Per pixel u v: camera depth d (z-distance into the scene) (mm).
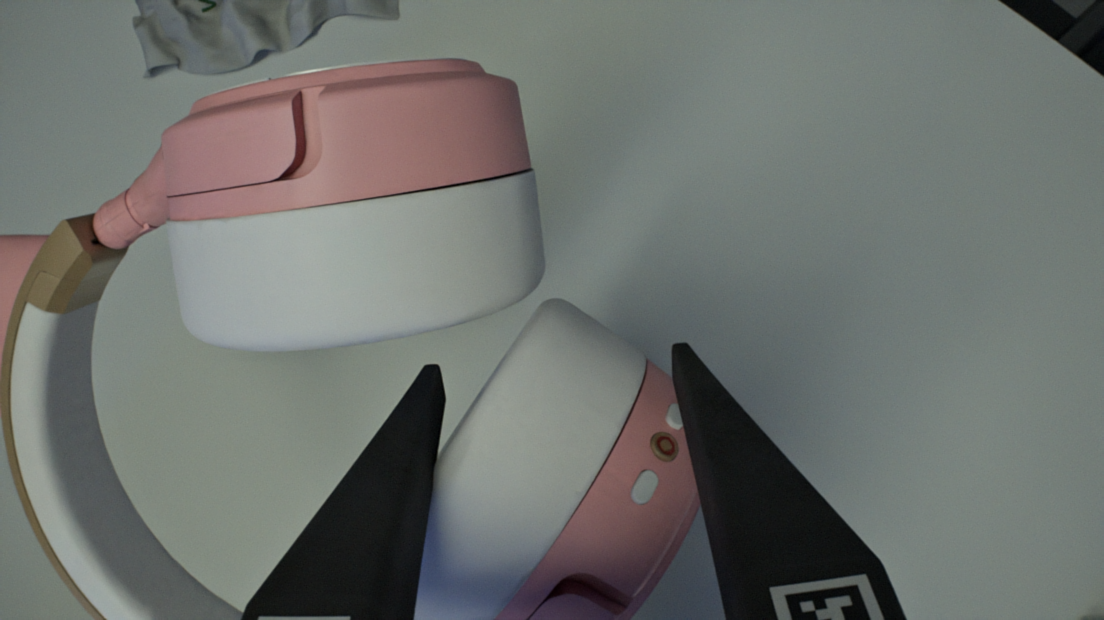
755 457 142
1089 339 501
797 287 527
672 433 184
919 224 524
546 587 168
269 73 585
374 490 144
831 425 515
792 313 526
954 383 509
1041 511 491
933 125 530
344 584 121
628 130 551
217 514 549
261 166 156
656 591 513
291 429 551
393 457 153
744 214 537
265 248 158
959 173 525
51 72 609
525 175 188
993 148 524
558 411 174
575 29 564
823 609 106
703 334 530
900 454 507
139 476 558
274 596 119
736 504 130
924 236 522
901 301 519
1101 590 478
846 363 518
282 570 125
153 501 555
